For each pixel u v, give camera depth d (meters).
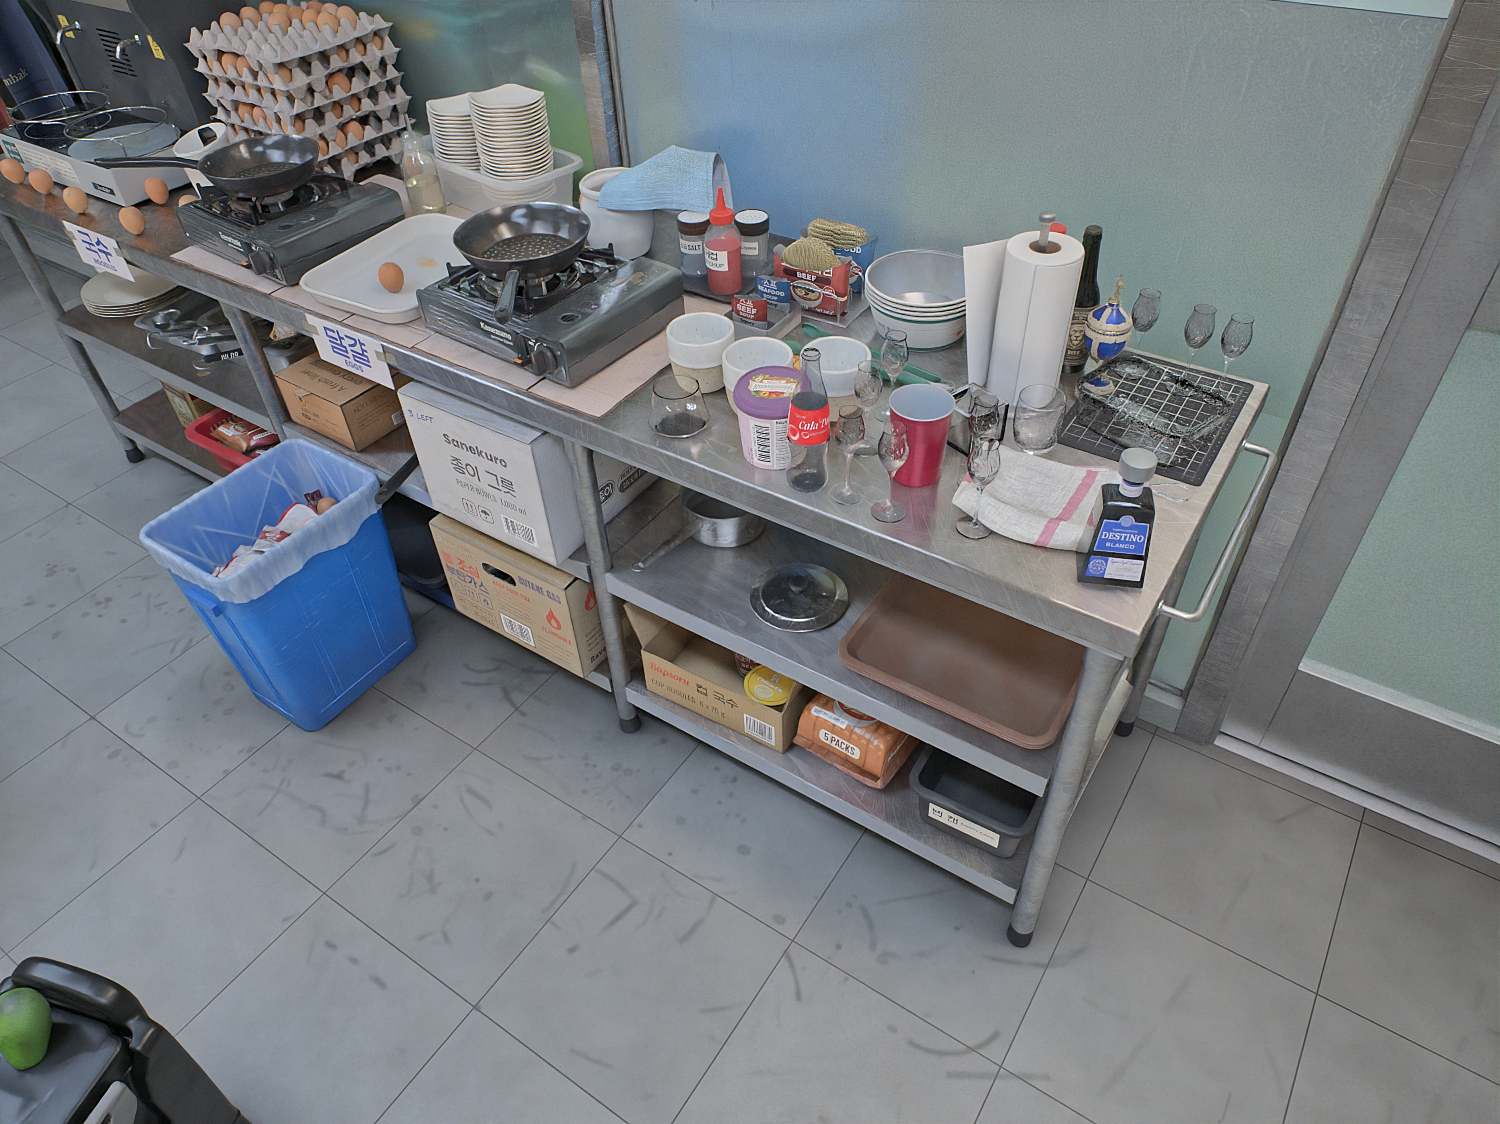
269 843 2.004
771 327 1.716
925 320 1.614
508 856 1.964
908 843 1.802
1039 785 1.503
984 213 4.048
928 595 1.761
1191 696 2.039
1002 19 4.755
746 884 1.902
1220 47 4.327
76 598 2.553
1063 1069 1.639
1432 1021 1.674
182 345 2.505
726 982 1.764
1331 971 1.742
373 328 1.794
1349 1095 1.595
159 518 1.983
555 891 1.905
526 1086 1.648
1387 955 1.759
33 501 2.858
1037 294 1.406
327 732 2.206
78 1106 1.221
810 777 1.885
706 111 2.102
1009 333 1.468
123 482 2.910
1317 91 4.224
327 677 2.164
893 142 2.154
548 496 1.771
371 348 1.788
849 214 2.185
